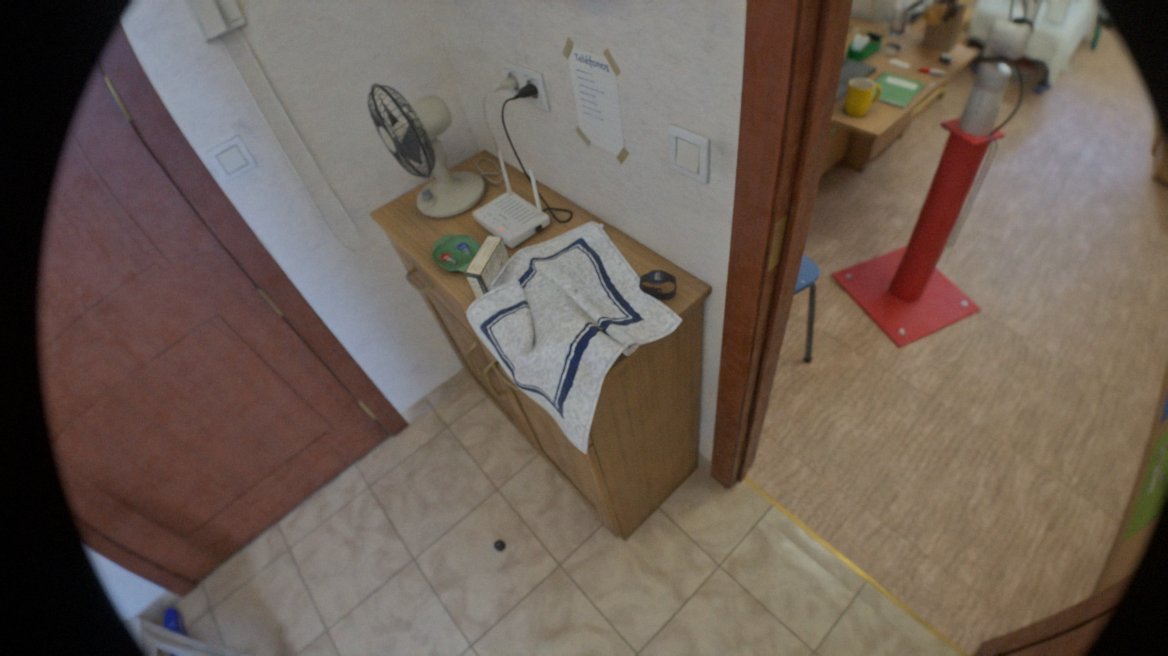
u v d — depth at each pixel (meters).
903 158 2.589
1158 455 1.269
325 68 1.070
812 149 0.693
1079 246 2.049
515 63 1.036
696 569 1.420
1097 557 1.248
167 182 0.955
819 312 1.979
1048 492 1.407
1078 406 1.571
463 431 1.805
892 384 1.732
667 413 1.190
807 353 1.794
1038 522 1.356
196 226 1.042
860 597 1.312
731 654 1.265
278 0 0.931
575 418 0.842
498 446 1.751
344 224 1.298
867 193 2.426
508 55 1.042
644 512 1.476
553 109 1.038
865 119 1.503
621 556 1.467
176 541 1.371
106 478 1.123
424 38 1.189
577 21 0.819
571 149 1.079
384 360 1.622
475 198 1.235
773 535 1.456
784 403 1.736
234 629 1.400
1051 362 1.699
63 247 0.842
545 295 0.982
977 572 1.301
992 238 2.139
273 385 1.381
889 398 1.699
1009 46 1.185
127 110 0.824
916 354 1.799
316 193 1.204
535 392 0.914
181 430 1.237
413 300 1.582
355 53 1.098
